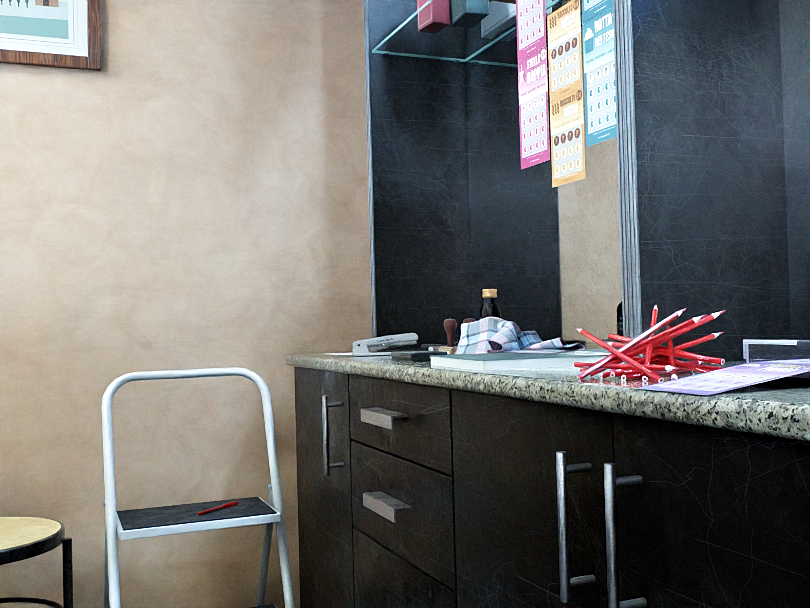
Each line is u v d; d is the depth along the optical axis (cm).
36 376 219.9
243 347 240.2
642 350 104.3
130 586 227.2
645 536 90.2
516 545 115.5
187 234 235.2
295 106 247.7
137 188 230.5
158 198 232.5
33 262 220.4
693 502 83.3
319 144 250.1
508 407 116.9
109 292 227.1
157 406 231.0
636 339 103.0
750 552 76.6
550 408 107.0
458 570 132.4
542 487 109.1
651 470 89.1
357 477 175.8
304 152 248.3
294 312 246.0
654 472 88.6
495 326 158.7
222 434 237.3
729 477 78.8
